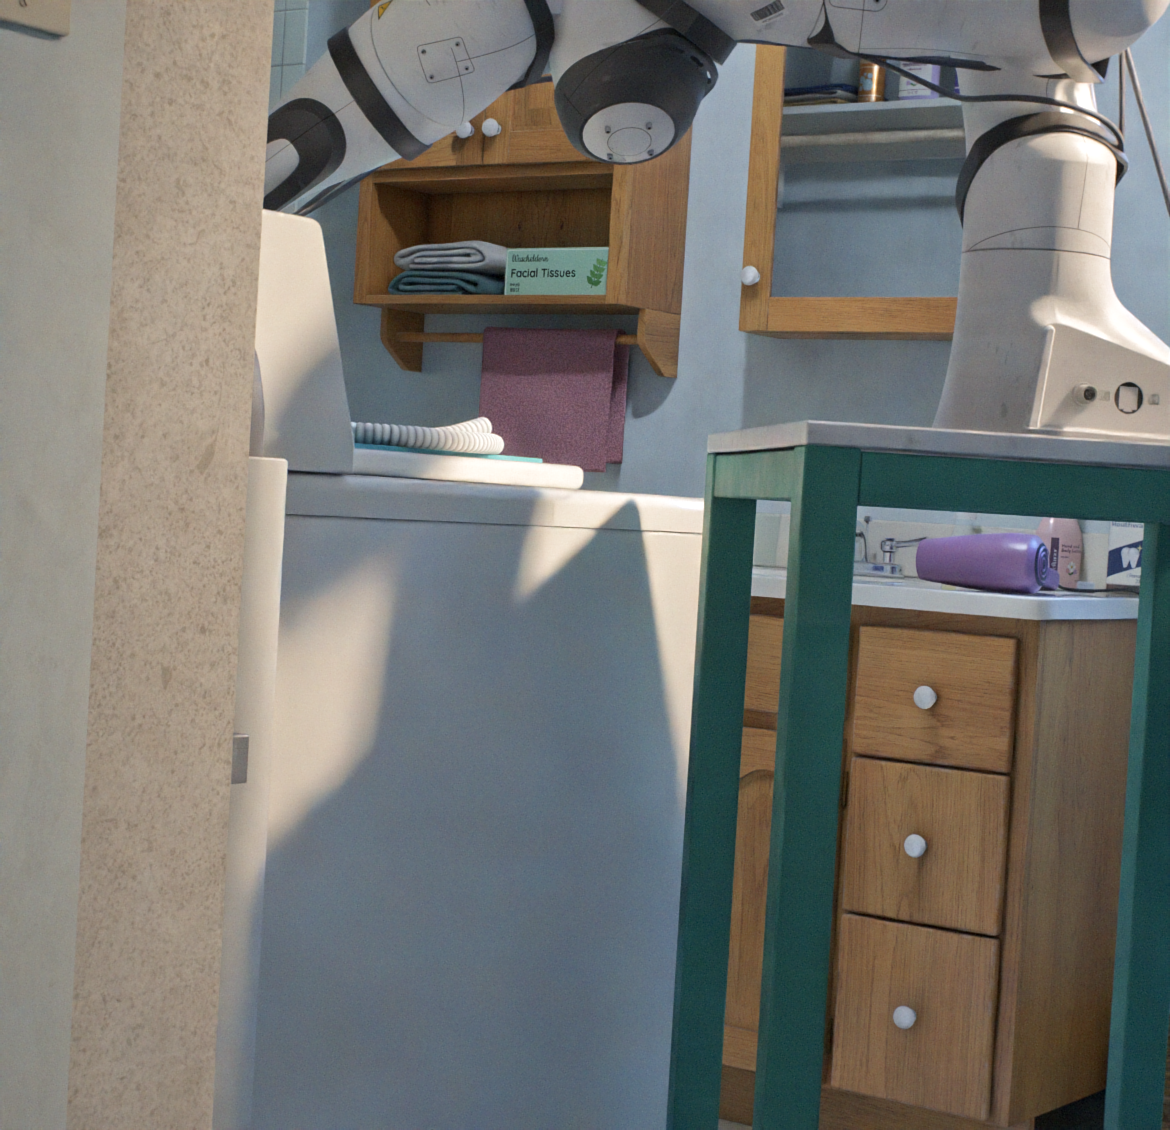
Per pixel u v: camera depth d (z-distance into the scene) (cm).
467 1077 187.0
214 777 145.7
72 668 135.9
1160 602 200.2
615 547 198.6
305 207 193.8
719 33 172.3
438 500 179.5
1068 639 329.8
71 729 136.1
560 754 194.2
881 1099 335.5
